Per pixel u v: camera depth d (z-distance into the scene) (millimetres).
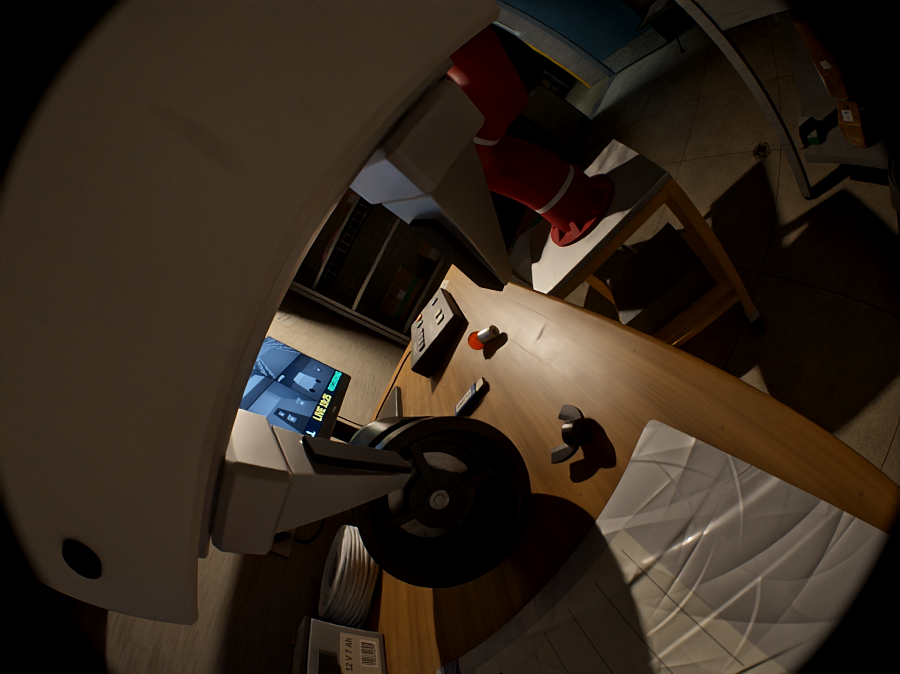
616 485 125
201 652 133
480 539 173
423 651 160
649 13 903
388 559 130
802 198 380
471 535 178
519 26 2120
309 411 552
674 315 642
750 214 607
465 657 120
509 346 309
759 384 487
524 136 1907
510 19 2045
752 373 519
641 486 105
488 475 187
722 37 190
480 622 141
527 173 515
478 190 54
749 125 572
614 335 177
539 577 131
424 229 56
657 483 99
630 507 104
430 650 155
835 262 279
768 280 522
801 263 403
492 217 59
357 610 269
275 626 260
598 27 1511
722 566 51
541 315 276
